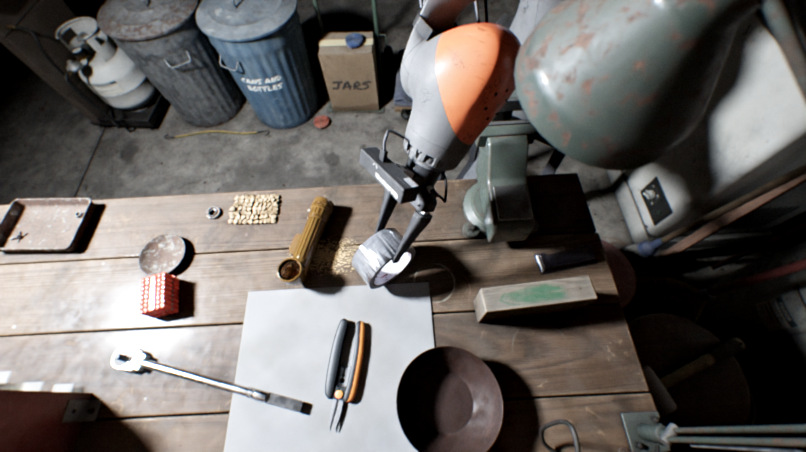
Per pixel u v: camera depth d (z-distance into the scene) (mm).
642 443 582
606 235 1715
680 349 905
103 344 692
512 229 672
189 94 1894
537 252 747
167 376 661
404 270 739
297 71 1822
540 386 631
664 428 546
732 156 1165
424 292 713
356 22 2529
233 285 738
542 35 253
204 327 700
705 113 1258
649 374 826
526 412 614
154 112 2082
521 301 613
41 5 1737
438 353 627
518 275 725
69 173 2004
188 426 623
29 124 2188
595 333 669
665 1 196
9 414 517
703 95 228
